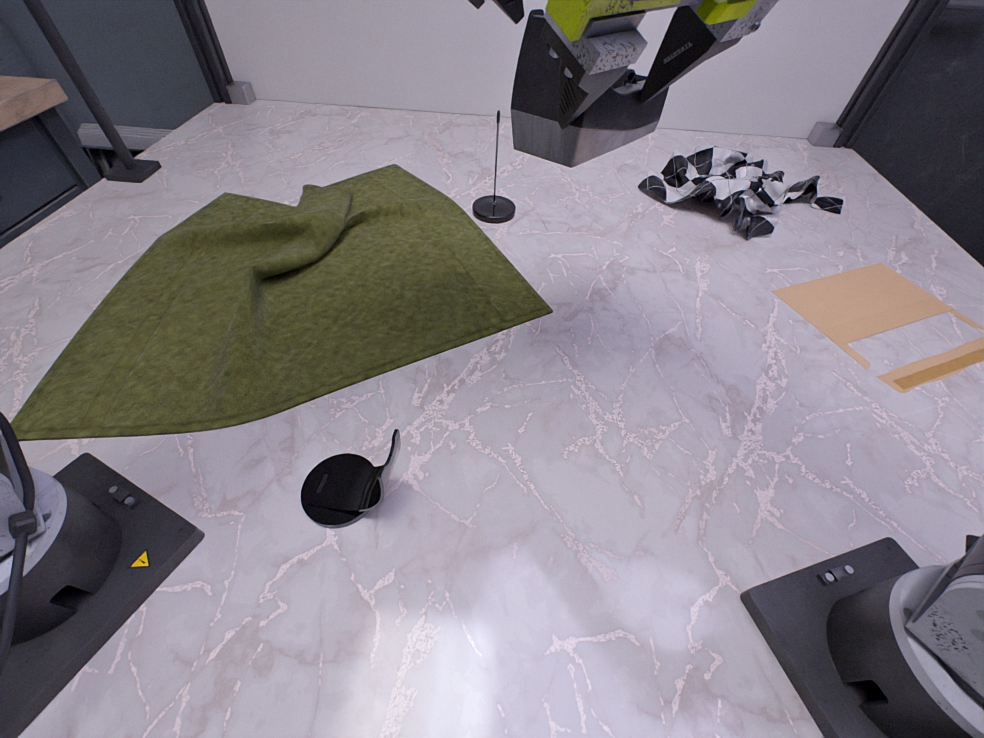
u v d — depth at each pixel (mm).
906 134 1035
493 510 365
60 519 273
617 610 318
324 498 356
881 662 254
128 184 704
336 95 952
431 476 383
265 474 379
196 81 1271
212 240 581
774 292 572
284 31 871
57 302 515
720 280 587
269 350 468
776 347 505
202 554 334
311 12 843
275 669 288
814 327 530
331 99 959
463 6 814
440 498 370
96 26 1189
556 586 327
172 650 293
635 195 736
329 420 418
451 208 680
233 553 335
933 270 619
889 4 755
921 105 988
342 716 273
